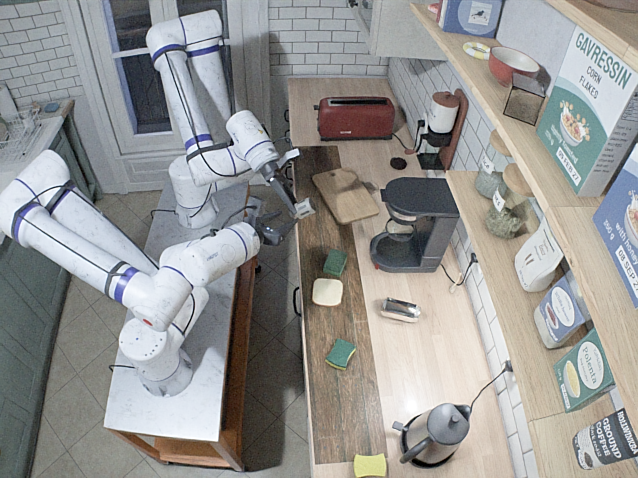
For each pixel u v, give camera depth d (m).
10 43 1.945
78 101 2.367
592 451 0.582
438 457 1.028
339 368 1.302
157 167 2.901
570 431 0.665
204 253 0.928
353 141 2.033
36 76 2.151
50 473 1.729
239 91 2.530
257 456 1.921
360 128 1.972
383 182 1.854
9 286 1.725
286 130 2.507
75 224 1.120
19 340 1.758
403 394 1.256
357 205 1.731
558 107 0.691
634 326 0.500
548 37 0.855
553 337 0.752
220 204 1.919
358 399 1.243
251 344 2.315
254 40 2.226
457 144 1.528
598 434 0.574
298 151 1.248
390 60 2.362
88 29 2.020
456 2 1.018
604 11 0.500
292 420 2.051
